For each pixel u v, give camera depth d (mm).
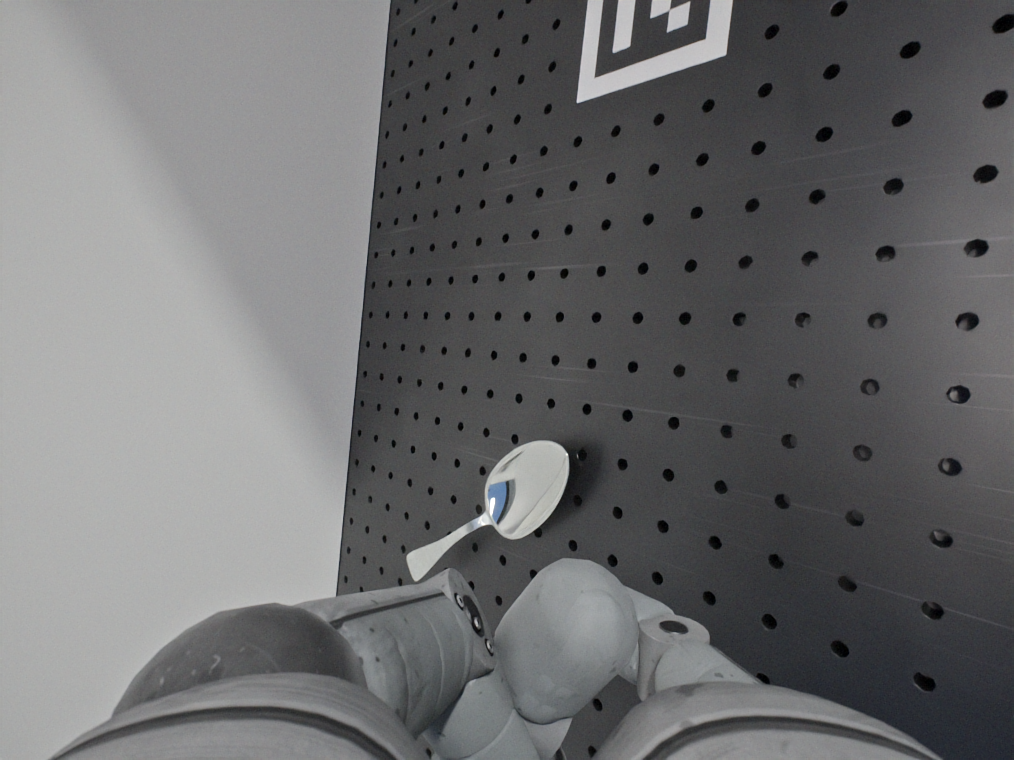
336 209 431
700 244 250
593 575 111
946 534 193
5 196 294
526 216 328
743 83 240
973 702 177
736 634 230
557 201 312
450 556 361
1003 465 175
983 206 181
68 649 331
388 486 416
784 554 218
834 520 207
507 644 113
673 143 262
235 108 371
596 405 285
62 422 319
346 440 455
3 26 288
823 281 213
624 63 284
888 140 201
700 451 245
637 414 268
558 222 310
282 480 418
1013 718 170
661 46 269
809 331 216
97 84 317
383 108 449
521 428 322
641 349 268
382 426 426
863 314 204
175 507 366
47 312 310
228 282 378
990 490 177
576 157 304
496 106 352
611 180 292
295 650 50
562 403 301
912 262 194
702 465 244
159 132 341
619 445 274
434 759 114
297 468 426
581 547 287
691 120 256
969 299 183
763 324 228
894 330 197
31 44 296
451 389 369
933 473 187
